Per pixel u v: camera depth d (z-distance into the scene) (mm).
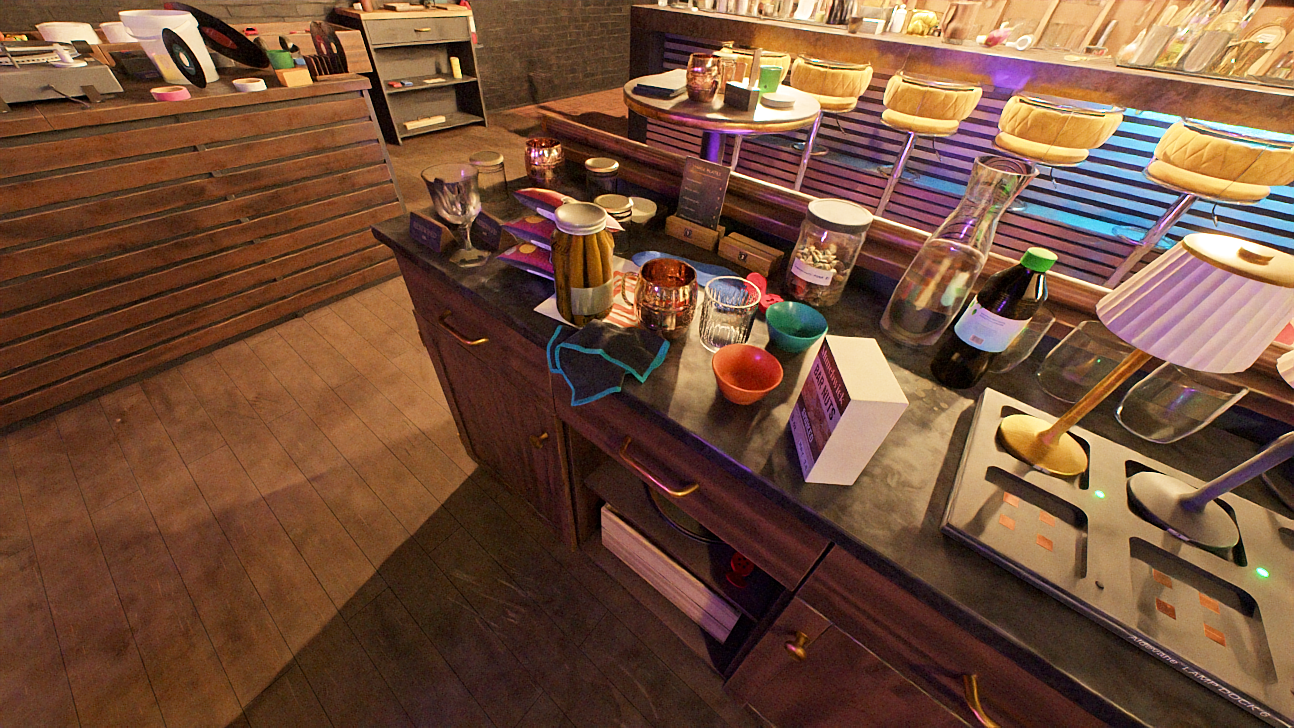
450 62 4190
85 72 1346
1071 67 2008
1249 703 350
